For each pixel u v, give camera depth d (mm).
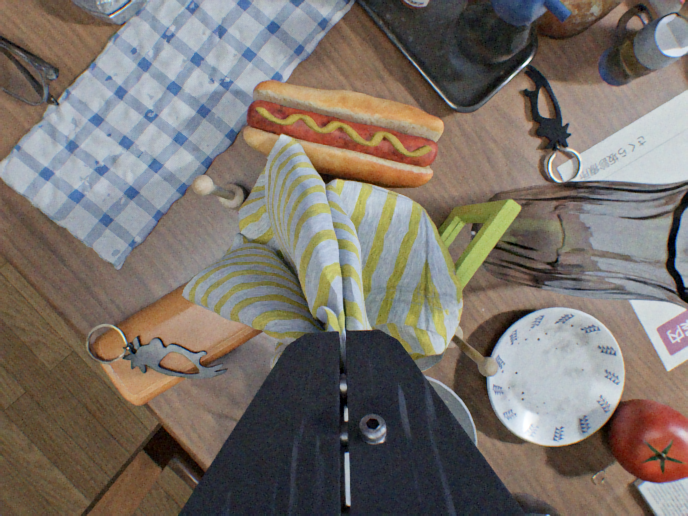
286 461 93
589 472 391
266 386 112
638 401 363
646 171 378
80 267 360
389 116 318
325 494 86
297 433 99
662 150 377
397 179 330
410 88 365
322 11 353
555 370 376
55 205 352
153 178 354
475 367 381
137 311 364
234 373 371
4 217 355
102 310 363
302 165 269
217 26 352
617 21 370
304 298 209
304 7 352
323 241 176
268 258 268
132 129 353
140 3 342
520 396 375
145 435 1073
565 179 375
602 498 393
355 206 281
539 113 371
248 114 319
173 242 362
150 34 349
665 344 387
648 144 377
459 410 326
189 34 350
